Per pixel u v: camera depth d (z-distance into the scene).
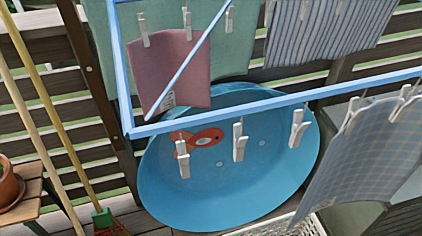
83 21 0.826
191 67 0.651
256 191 1.625
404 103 0.427
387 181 0.639
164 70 0.656
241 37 0.728
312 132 1.351
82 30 0.808
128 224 1.560
